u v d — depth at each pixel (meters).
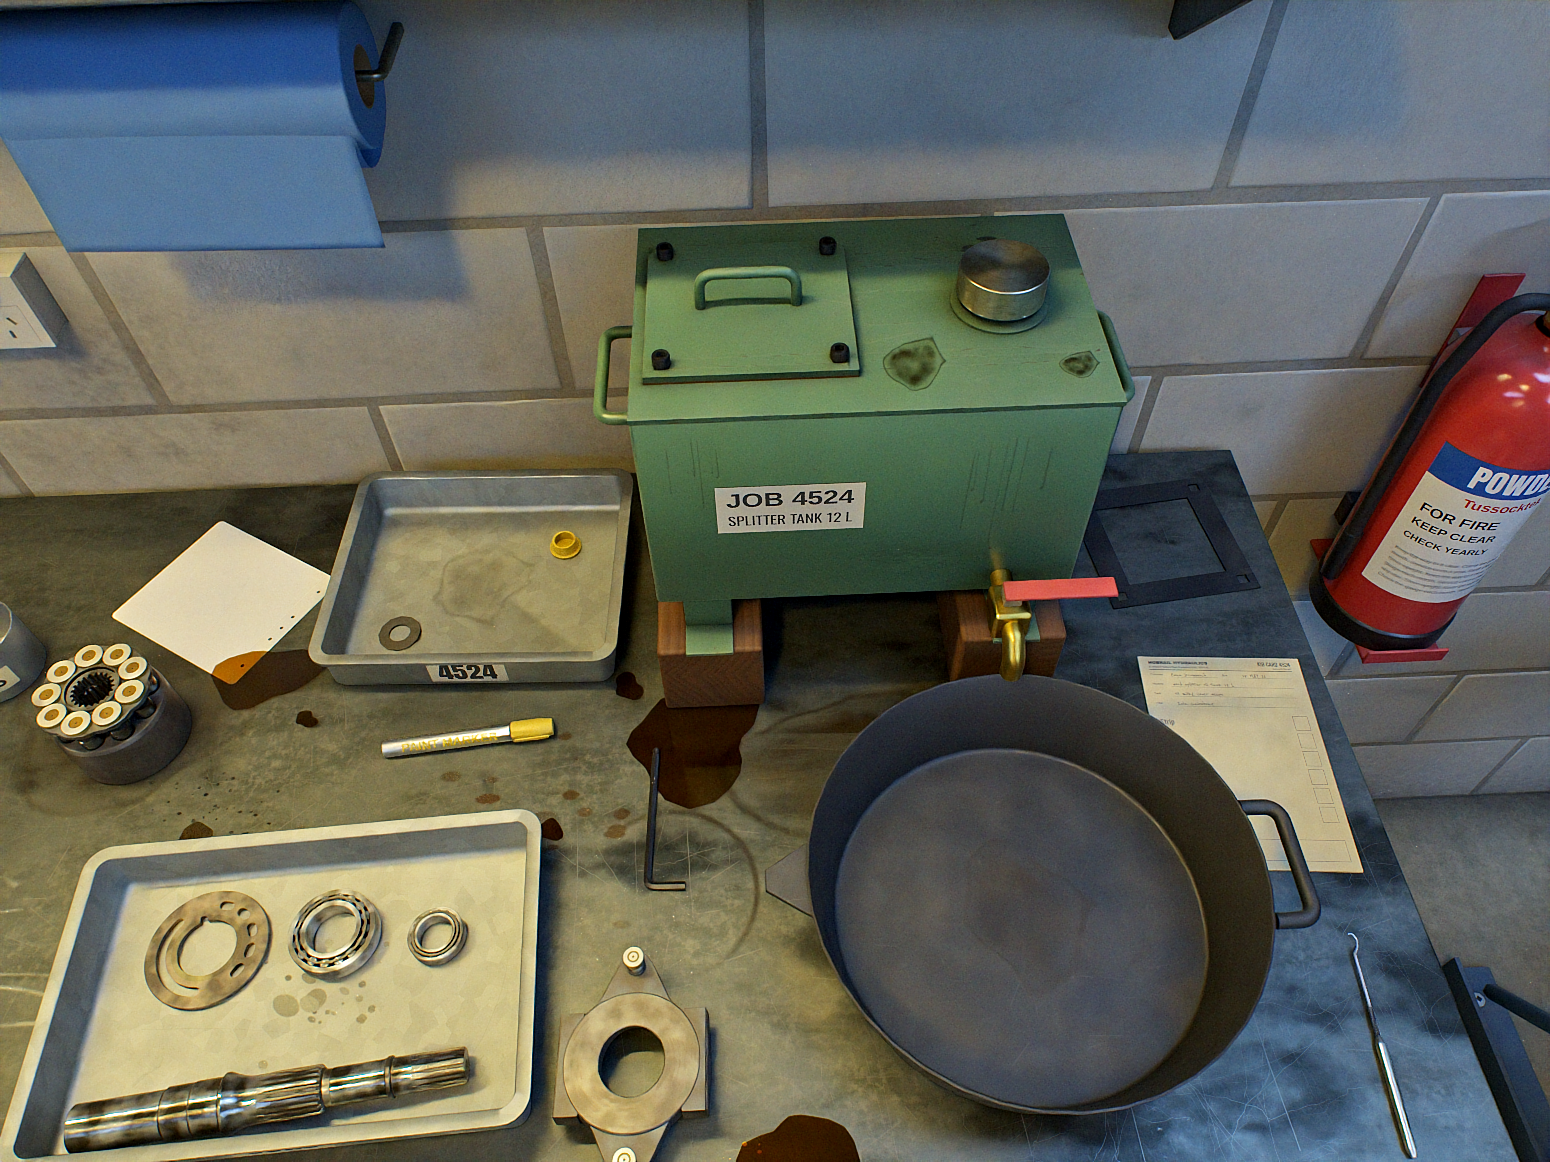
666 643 0.953
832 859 0.900
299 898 0.907
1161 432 1.210
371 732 1.006
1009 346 0.798
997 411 0.764
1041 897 0.900
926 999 0.852
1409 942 0.879
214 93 0.752
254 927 0.893
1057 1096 0.808
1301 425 1.211
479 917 0.896
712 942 0.885
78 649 1.066
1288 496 1.304
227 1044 0.838
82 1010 0.842
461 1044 0.836
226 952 0.881
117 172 0.793
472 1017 0.848
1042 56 0.878
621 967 0.842
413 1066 0.800
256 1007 0.854
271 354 1.073
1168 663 1.040
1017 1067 0.821
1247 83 0.903
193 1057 0.832
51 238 0.966
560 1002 0.857
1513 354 0.995
